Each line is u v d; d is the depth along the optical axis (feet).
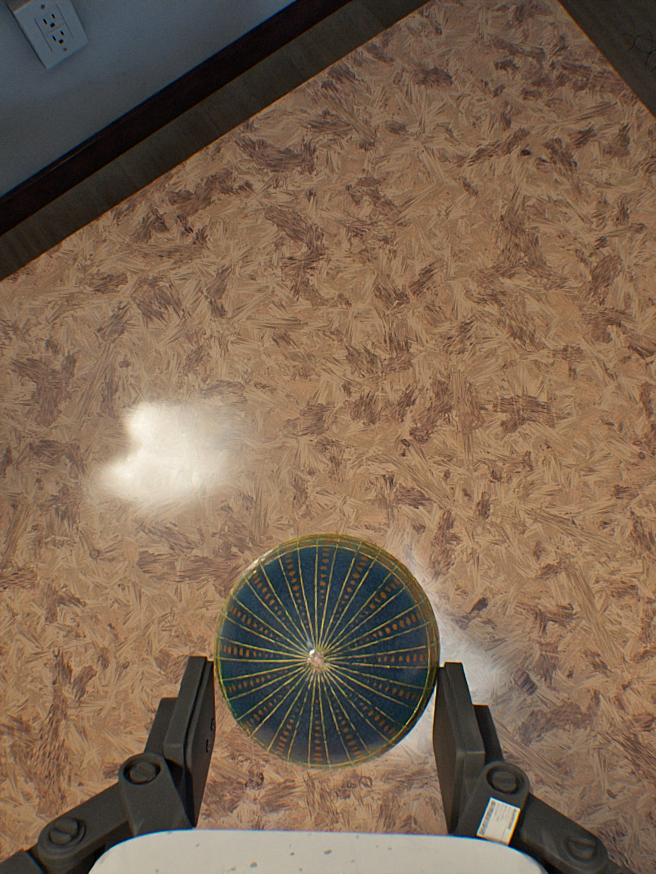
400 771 1.660
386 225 1.832
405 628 0.672
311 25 4.405
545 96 1.884
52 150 3.941
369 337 1.793
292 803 1.648
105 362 1.778
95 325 1.789
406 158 1.857
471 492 1.746
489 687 1.686
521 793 0.592
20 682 1.676
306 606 0.645
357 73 1.886
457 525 1.735
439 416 1.769
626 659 1.698
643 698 1.687
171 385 1.772
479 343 1.795
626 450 1.764
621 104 1.884
